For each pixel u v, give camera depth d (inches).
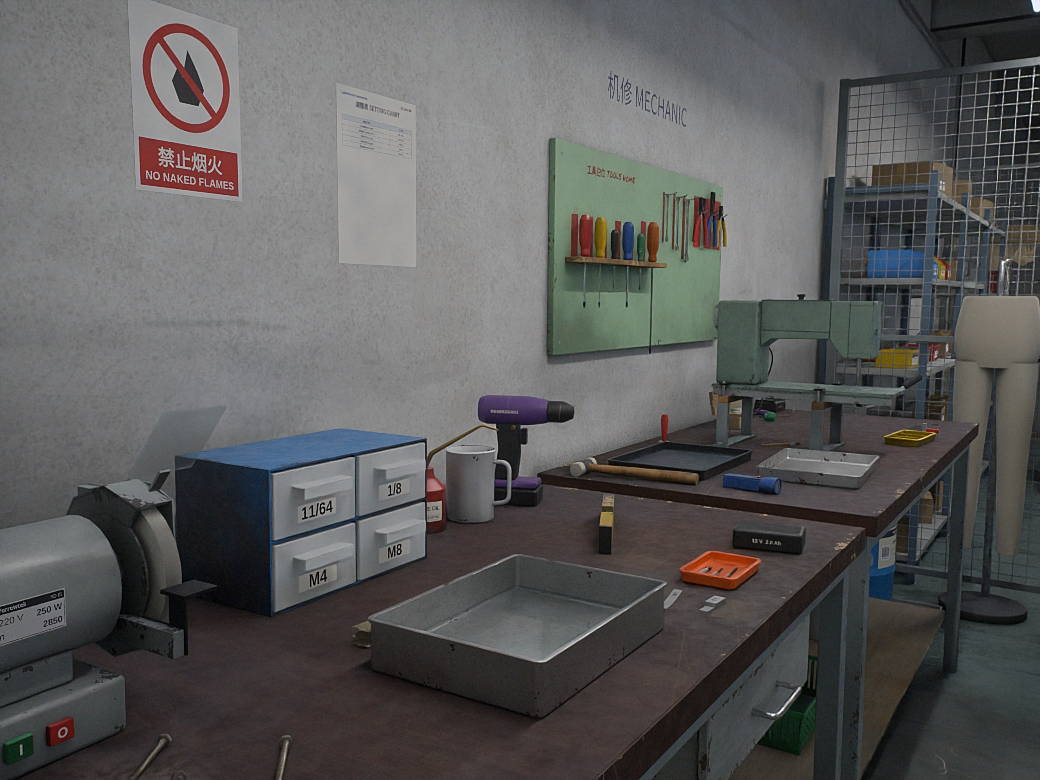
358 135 62.89
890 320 221.77
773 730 86.13
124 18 47.85
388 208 65.96
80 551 33.05
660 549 59.41
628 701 37.11
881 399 92.60
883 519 70.99
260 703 36.67
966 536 146.04
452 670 37.38
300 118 58.39
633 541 61.27
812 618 113.73
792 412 128.81
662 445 96.91
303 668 40.09
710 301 118.90
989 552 151.31
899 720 110.20
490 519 66.36
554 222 84.44
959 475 121.58
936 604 152.04
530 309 83.18
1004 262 141.08
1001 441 141.75
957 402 144.21
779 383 102.78
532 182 82.04
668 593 50.62
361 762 32.13
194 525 48.87
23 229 44.14
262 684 38.44
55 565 32.12
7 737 30.56
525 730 34.56
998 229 239.31
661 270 105.24
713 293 119.61
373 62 63.71
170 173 50.66
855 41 174.93
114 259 48.19
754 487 77.21
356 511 51.40
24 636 30.90
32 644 31.43
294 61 57.68
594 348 92.65
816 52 153.82
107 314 48.05
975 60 310.31
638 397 103.97
